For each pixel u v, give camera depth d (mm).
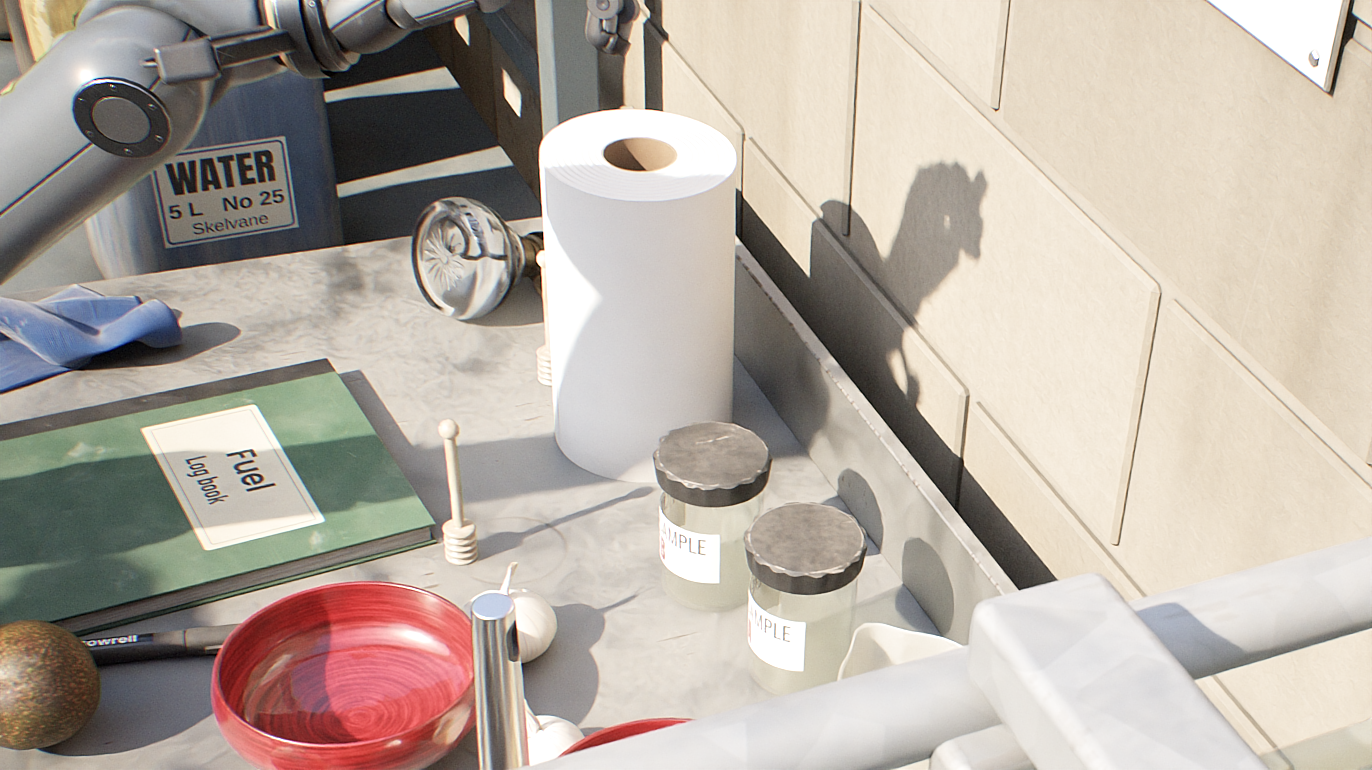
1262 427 1086
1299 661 1108
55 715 1151
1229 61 1037
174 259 1754
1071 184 1207
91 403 1451
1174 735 293
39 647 1150
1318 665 1092
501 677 918
